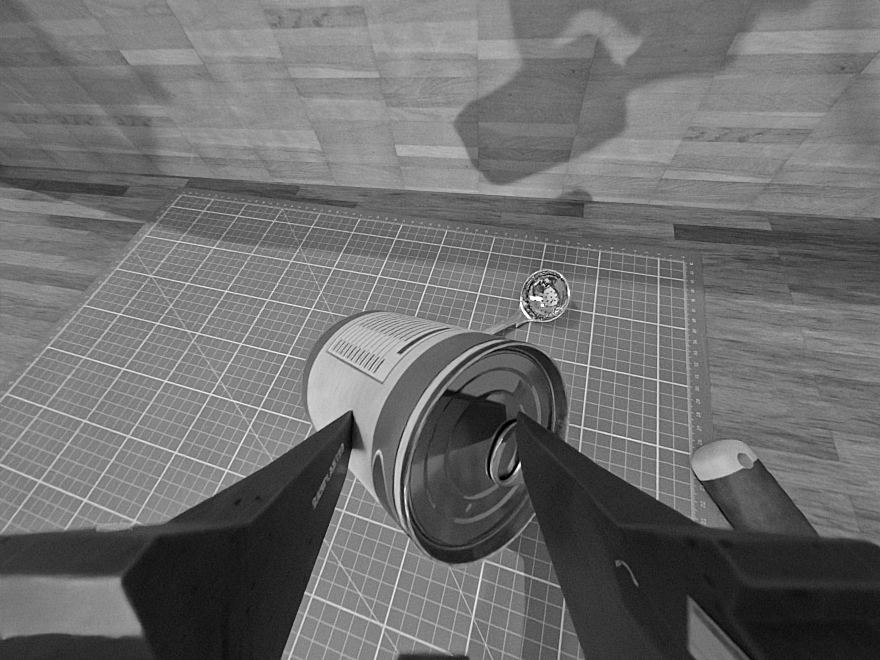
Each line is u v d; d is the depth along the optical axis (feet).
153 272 1.256
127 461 0.924
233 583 0.205
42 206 1.548
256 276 1.192
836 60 0.767
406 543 0.763
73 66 1.188
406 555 0.752
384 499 0.350
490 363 0.369
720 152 0.979
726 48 0.788
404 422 0.323
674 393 0.853
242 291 1.166
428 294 1.076
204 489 0.867
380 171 1.287
